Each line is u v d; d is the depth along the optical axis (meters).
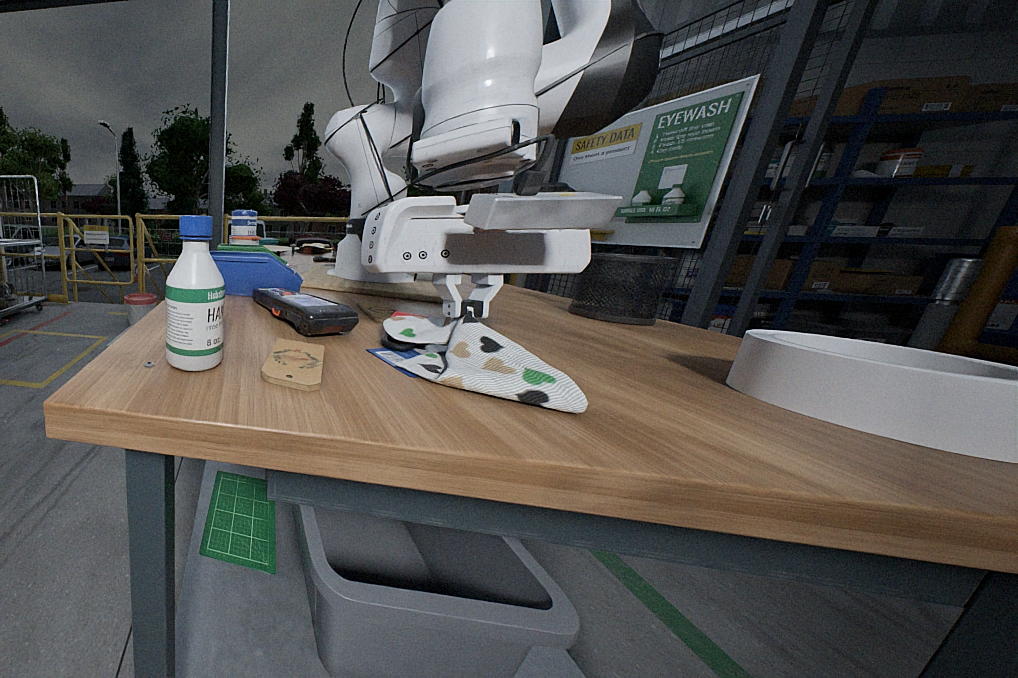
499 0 0.252
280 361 0.276
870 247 2.286
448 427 0.197
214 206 3.097
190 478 1.152
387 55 0.565
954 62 2.036
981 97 1.796
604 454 0.176
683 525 0.164
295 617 0.567
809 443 0.189
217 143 2.973
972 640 0.224
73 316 3.106
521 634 0.383
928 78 1.800
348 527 0.736
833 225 2.032
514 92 0.252
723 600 0.801
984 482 0.161
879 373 0.196
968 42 2.008
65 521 0.977
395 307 0.495
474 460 0.175
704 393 0.246
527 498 0.174
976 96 1.797
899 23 2.134
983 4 2.062
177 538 0.931
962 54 2.023
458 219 0.286
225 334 0.357
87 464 1.209
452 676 0.450
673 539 0.252
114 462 1.222
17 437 1.352
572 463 0.169
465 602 0.405
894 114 1.817
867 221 2.250
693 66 2.245
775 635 0.732
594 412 0.217
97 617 0.741
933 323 1.428
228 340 0.339
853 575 0.235
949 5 2.081
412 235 0.288
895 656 0.700
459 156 0.245
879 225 2.011
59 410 0.215
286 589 0.611
